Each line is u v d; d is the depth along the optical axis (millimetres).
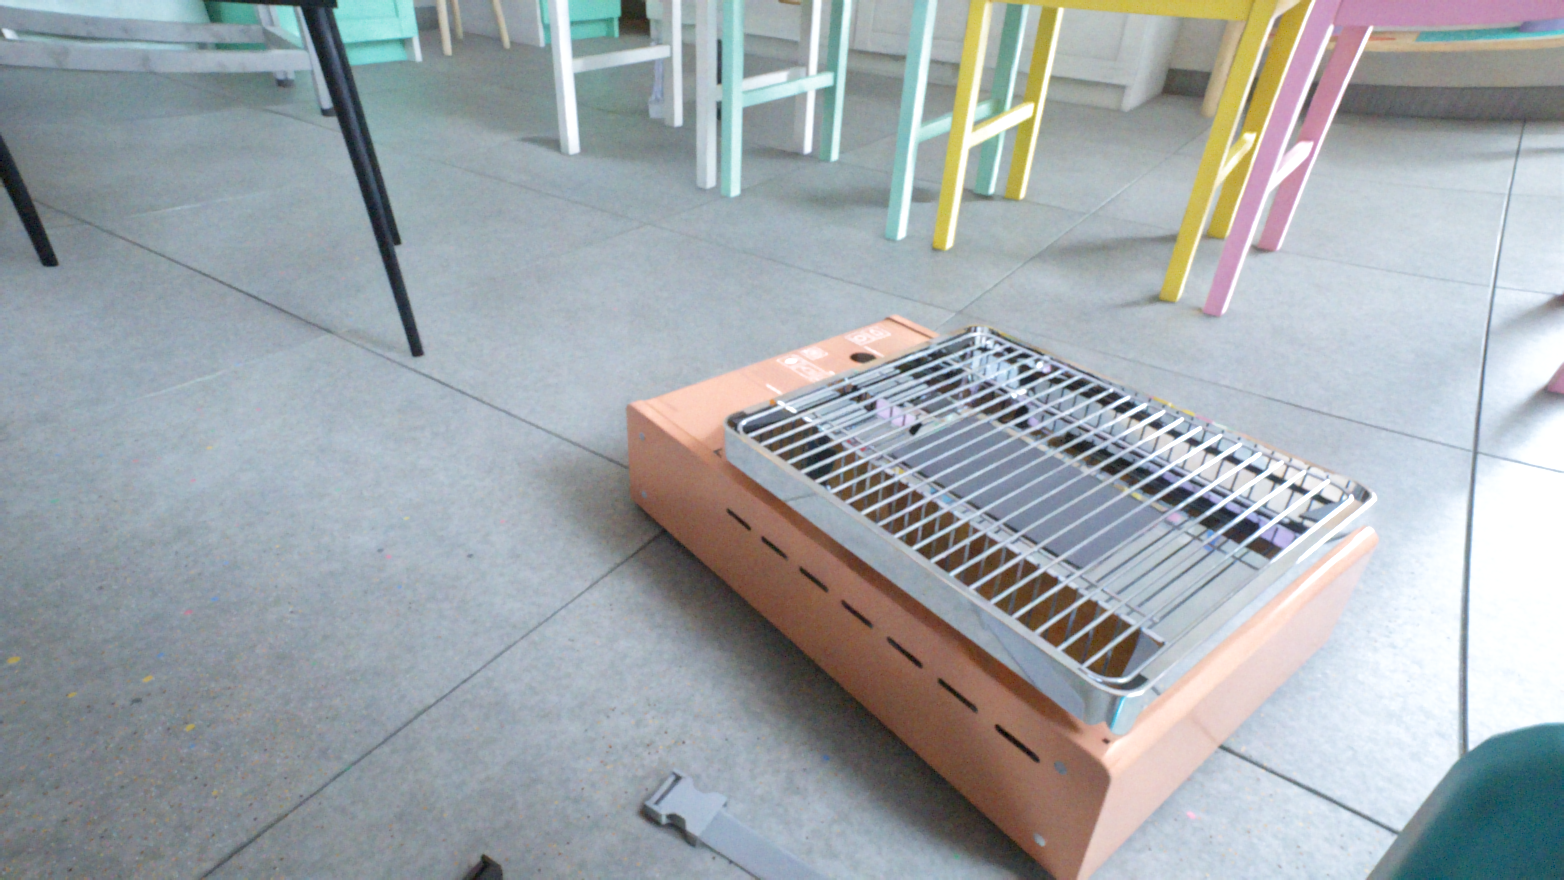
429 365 1094
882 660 617
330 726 633
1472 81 2455
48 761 612
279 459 909
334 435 951
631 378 1088
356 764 607
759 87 1730
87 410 974
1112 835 544
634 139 2091
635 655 698
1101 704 489
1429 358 1223
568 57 1860
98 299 1207
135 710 643
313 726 633
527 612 734
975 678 548
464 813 579
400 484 880
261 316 1189
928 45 1410
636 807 586
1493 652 753
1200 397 1105
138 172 1670
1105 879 560
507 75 2656
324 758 611
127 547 788
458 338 1161
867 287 1376
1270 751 651
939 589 560
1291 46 1461
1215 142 1244
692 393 823
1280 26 1458
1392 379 1166
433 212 1580
